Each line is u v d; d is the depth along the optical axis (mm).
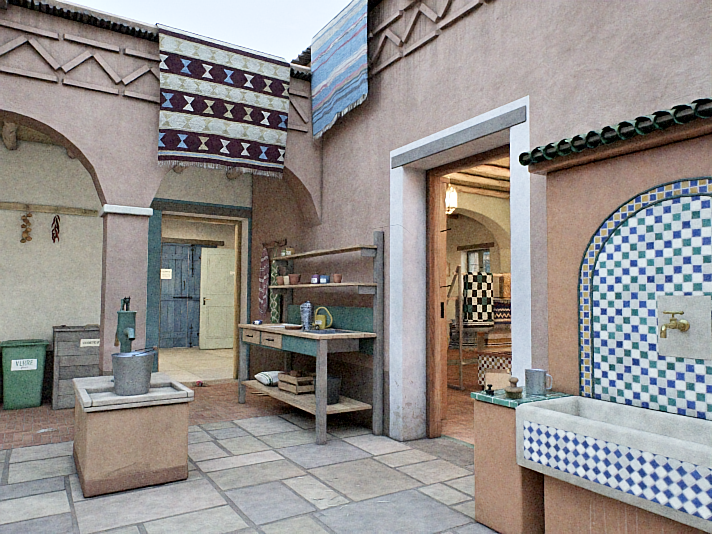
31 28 3841
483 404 2493
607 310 2376
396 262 4010
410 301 3989
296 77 5069
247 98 4551
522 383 2949
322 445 3784
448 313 11329
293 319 5440
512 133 3068
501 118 3132
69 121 3967
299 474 3167
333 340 4030
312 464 3353
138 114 4231
